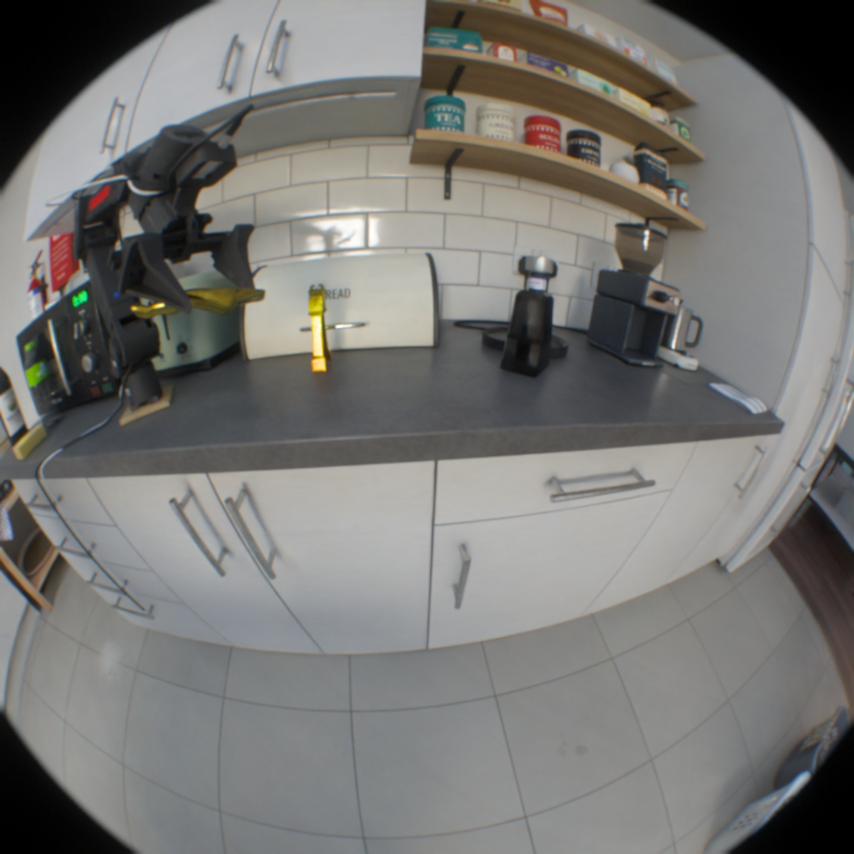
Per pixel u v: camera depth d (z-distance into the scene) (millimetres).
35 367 224
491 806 416
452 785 487
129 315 258
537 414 329
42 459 213
